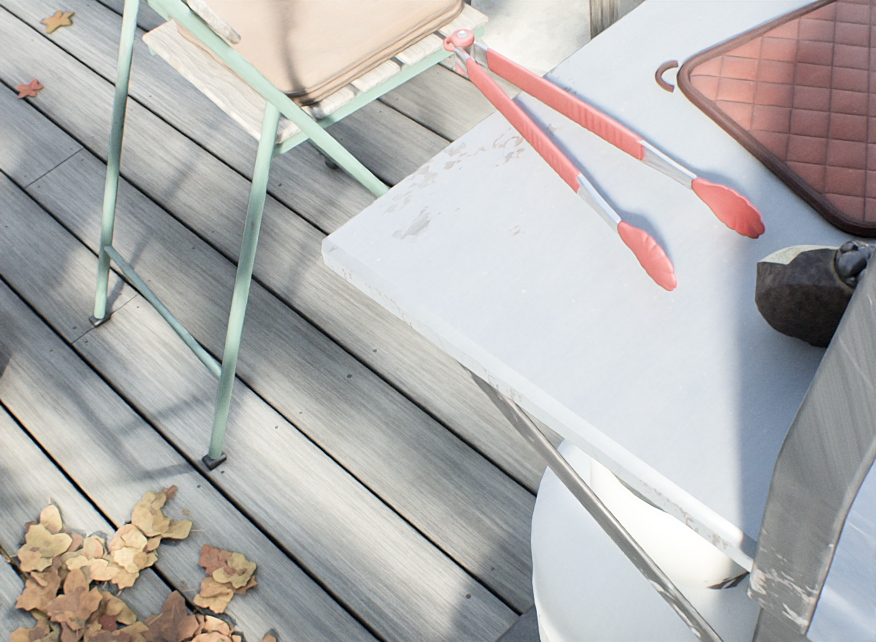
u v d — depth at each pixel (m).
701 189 0.702
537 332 0.668
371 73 1.525
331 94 1.507
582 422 0.628
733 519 0.579
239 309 1.565
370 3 1.543
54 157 2.216
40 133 2.268
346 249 0.726
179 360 1.858
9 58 2.448
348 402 1.771
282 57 1.493
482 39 2.209
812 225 0.697
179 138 2.204
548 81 0.806
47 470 1.749
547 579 1.051
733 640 0.965
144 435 1.772
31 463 1.761
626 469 0.613
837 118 0.741
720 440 0.610
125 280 2.001
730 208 0.692
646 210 0.719
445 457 1.691
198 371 1.840
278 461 1.717
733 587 0.966
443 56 1.577
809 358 0.636
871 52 0.781
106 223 1.813
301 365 1.826
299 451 1.724
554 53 2.136
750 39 0.803
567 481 0.723
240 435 1.754
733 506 0.584
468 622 1.524
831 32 0.797
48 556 1.643
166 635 1.539
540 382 0.646
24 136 2.269
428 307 0.689
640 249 0.673
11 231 2.097
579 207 0.727
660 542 0.932
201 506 1.681
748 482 0.592
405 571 1.581
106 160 2.191
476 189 0.746
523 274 0.697
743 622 0.961
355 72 1.496
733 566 0.937
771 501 0.468
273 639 1.529
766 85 0.770
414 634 1.521
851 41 0.789
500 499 1.636
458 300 0.690
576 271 0.694
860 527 0.437
